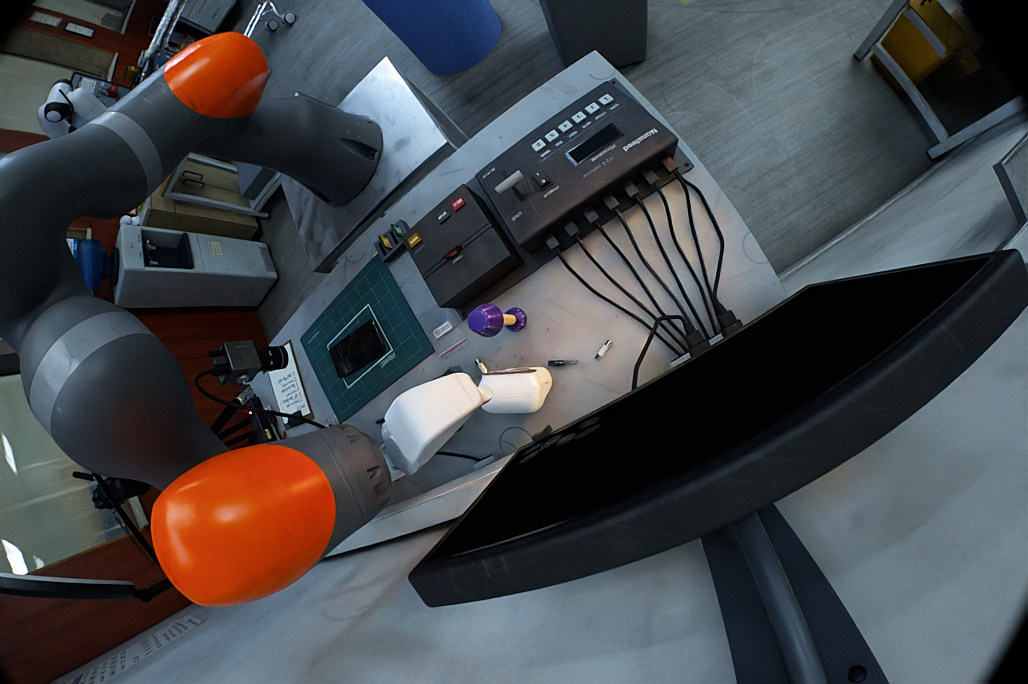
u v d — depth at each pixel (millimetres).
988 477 64
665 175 450
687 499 98
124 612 675
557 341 549
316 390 779
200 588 151
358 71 1535
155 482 220
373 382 699
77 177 170
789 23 748
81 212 195
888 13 383
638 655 145
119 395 168
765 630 106
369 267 672
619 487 125
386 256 630
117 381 167
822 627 85
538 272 548
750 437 97
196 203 1467
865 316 102
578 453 201
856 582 94
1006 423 67
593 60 462
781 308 208
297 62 1733
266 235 1930
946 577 56
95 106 655
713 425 123
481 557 133
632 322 502
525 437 588
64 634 425
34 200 127
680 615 156
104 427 158
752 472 89
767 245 975
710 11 872
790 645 76
